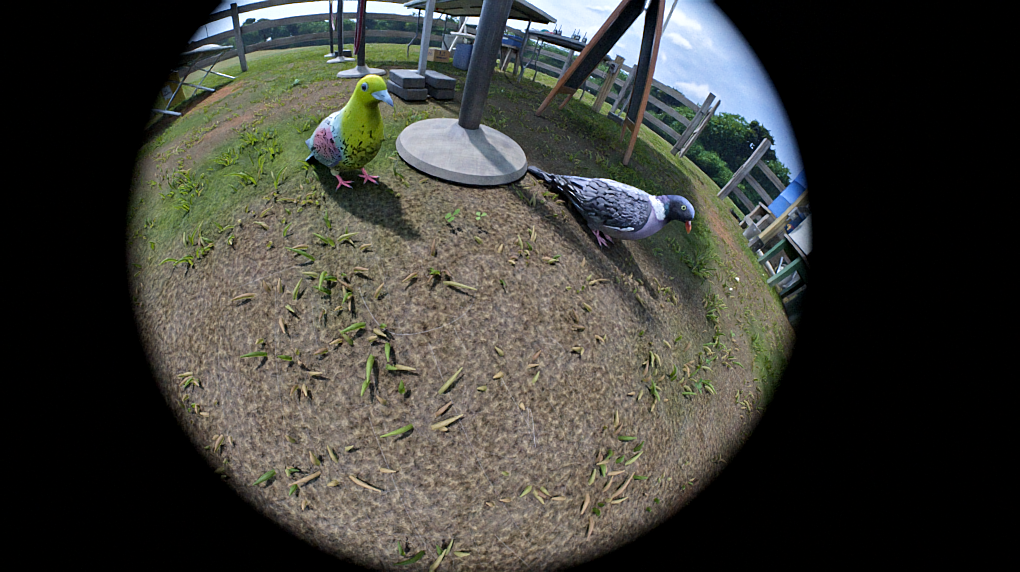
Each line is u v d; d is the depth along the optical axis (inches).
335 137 8.37
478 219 11.35
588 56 25.18
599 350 8.50
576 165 22.22
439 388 6.53
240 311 5.87
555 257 11.55
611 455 4.83
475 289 8.95
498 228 12.36
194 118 17.17
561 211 15.05
